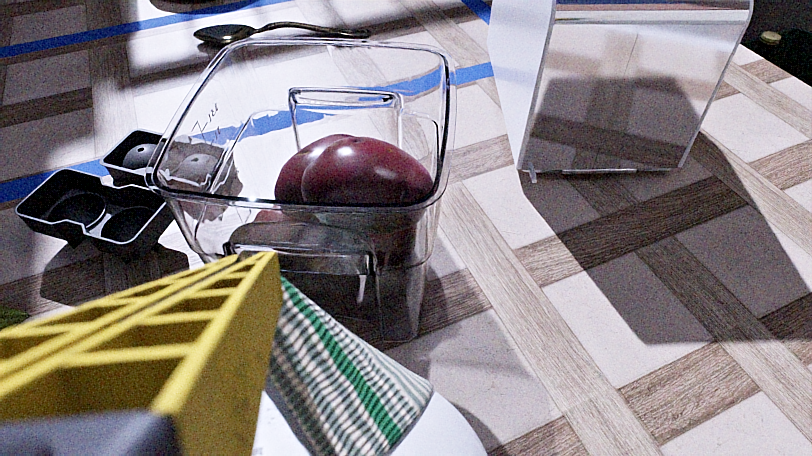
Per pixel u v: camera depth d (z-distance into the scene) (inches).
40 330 2.87
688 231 20.96
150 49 29.90
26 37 30.76
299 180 15.64
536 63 19.03
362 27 31.67
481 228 20.98
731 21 17.57
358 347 6.28
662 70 18.90
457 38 30.88
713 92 19.68
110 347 2.57
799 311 18.48
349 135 17.05
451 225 21.07
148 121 25.42
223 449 2.14
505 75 24.27
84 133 24.78
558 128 20.73
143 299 3.45
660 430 15.65
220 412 2.19
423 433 6.14
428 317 18.23
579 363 17.10
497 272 19.54
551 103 19.84
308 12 32.92
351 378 5.81
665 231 20.95
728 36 17.97
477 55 29.63
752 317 18.30
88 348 2.41
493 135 24.88
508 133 23.68
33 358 2.34
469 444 6.56
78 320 3.28
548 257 20.03
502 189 22.46
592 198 22.15
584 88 19.38
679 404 16.19
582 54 18.33
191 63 28.92
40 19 32.23
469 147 24.28
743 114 26.22
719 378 16.77
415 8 33.36
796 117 26.10
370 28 31.60
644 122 20.64
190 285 3.92
